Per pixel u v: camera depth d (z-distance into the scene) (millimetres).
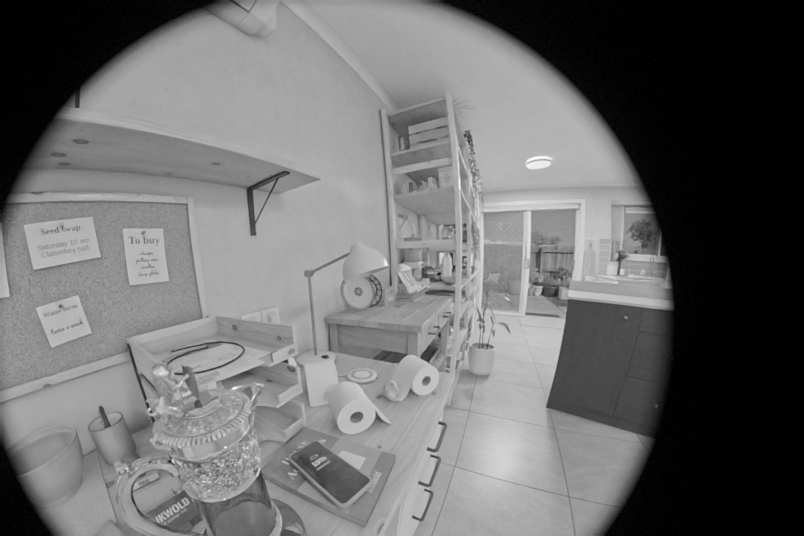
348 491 338
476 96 1376
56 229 355
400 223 1880
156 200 513
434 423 514
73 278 397
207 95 562
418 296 1503
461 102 1372
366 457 419
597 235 2878
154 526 155
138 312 523
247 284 798
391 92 1433
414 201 1713
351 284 1140
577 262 3228
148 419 563
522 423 1385
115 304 477
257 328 552
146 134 333
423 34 883
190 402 193
